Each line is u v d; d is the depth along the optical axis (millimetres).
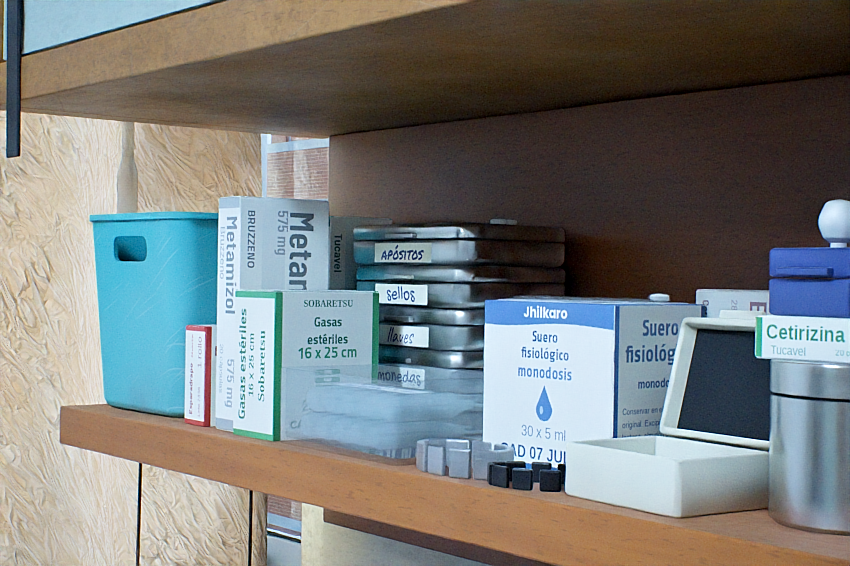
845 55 650
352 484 665
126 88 810
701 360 608
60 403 1192
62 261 1198
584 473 566
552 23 580
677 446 592
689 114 778
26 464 1190
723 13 553
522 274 793
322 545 1100
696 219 774
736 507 541
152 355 865
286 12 639
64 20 831
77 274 1193
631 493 544
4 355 1188
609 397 615
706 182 768
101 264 909
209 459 770
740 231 750
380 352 825
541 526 563
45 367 1194
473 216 921
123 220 883
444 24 587
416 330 797
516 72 720
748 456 545
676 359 610
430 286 787
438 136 950
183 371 848
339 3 606
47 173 1198
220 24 685
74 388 1188
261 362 754
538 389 648
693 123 776
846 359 500
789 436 508
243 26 668
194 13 705
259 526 1049
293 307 752
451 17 570
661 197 794
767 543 479
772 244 734
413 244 800
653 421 631
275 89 803
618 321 615
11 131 880
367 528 1011
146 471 1073
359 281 843
